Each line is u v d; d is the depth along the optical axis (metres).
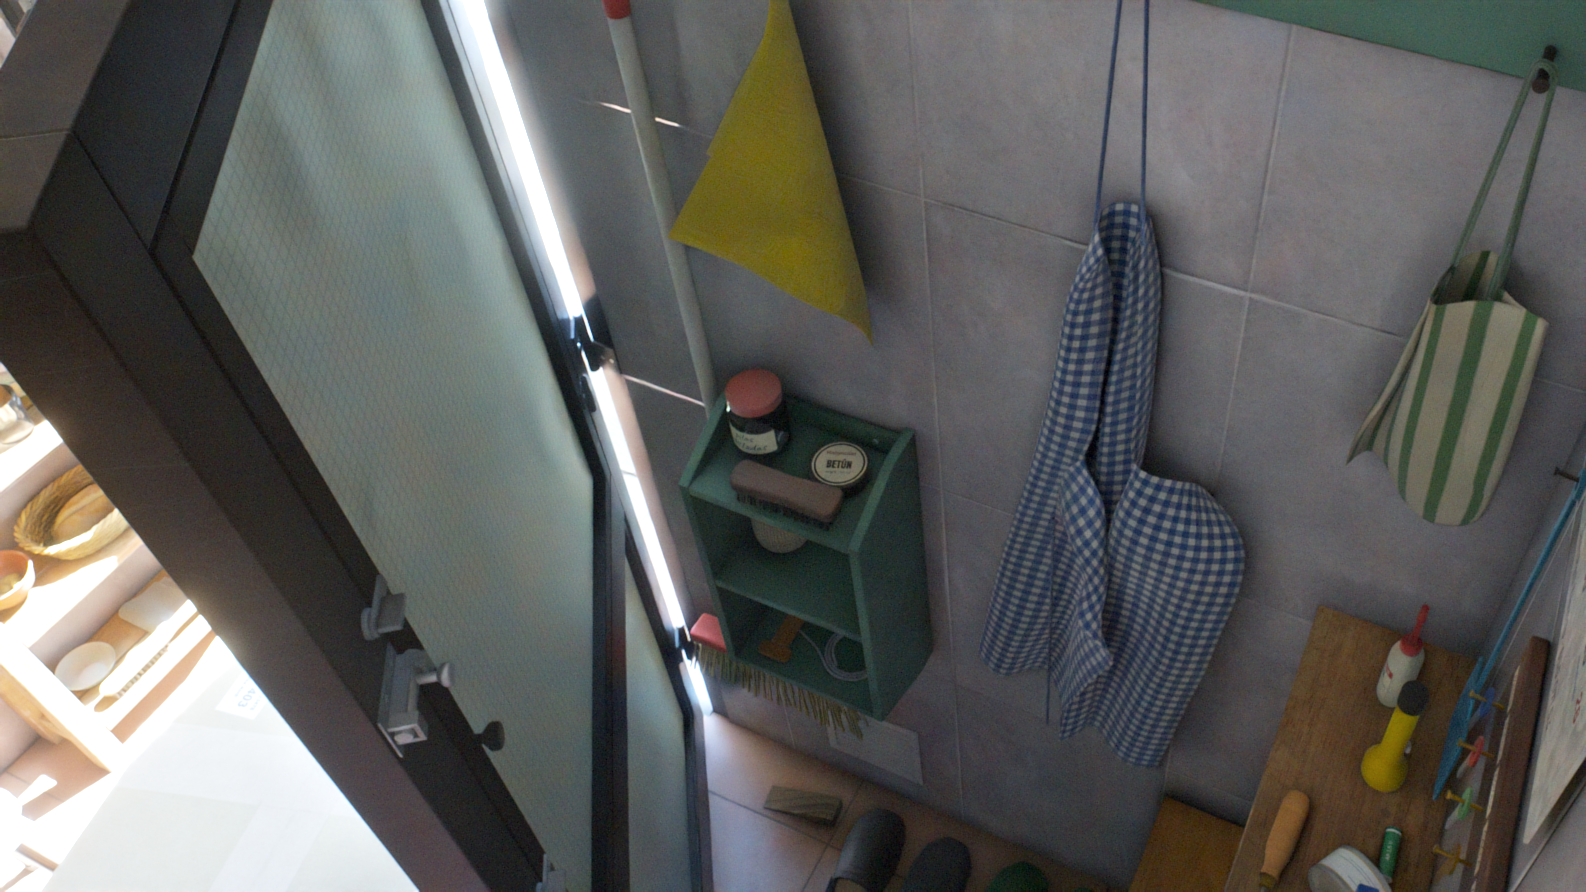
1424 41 0.967
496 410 1.315
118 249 0.602
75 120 0.584
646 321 1.660
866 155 1.305
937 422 1.553
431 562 1.037
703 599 2.132
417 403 1.064
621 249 1.579
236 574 0.702
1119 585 1.465
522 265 1.510
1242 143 1.114
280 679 0.772
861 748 2.268
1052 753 1.997
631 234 1.550
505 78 3.819
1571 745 0.722
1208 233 1.194
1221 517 1.397
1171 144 1.145
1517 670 0.984
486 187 1.420
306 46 0.935
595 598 1.651
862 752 2.279
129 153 0.626
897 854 2.238
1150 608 1.471
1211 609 1.433
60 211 0.560
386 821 0.904
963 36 1.158
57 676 2.348
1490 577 1.346
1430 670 1.376
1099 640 1.448
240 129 0.799
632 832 1.675
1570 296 1.083
